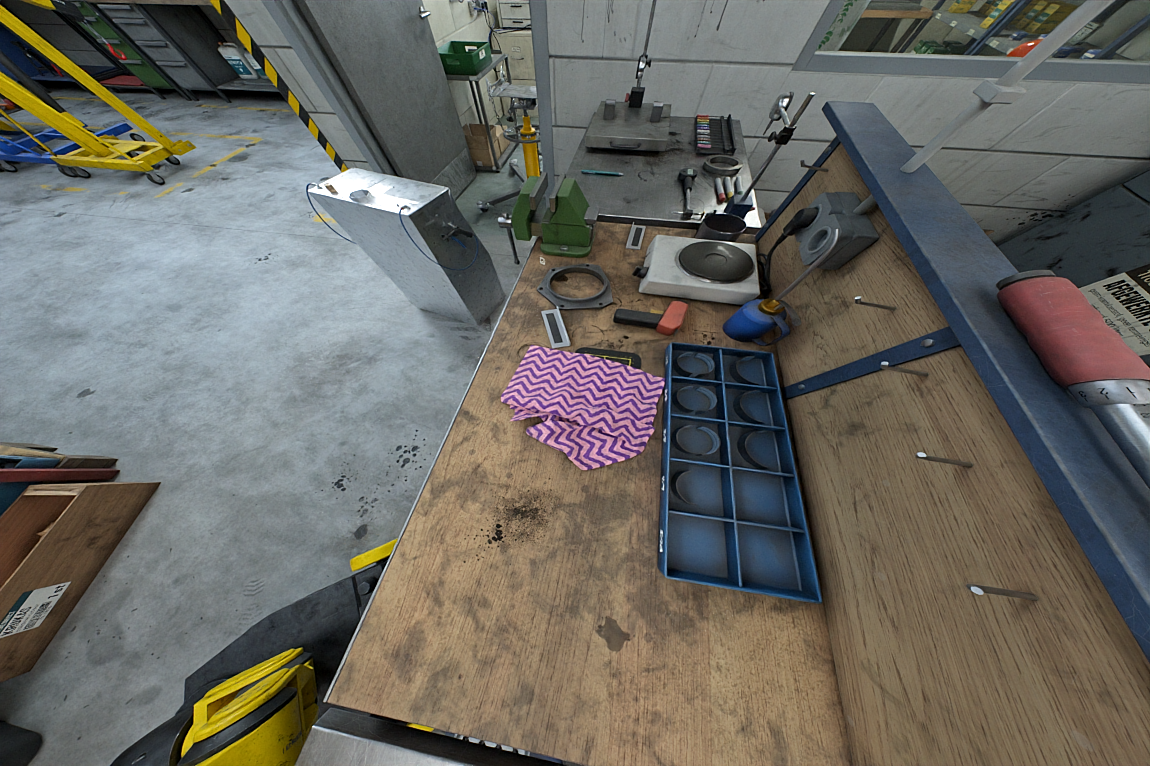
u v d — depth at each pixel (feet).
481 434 1.628
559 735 1.042
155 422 4.603
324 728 1.058
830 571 1.229
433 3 6.629
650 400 1.721
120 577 3.550
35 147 9.796
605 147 3.383
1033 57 0.883
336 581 3.516
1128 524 0.540
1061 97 3.327
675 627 1.194
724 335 1.983
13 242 7.064
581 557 1.322
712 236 2.275
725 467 1.438
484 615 1.218
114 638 3.257
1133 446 0.570
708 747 1.025
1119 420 0.591
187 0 8.945
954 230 1.011
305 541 3.737
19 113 11.384
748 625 1.196
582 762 1.009
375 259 4.463
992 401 0.855
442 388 4.889
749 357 1.802
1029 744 0.671
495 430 1.640
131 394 4.867
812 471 1.429
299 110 4.717
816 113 3.788
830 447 1.358
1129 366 0.602
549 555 1.327
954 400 0.943
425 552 1.336
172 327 5.625
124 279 6.348
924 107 3.579
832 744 1.027
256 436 4.472
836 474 1.298
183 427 4.556
